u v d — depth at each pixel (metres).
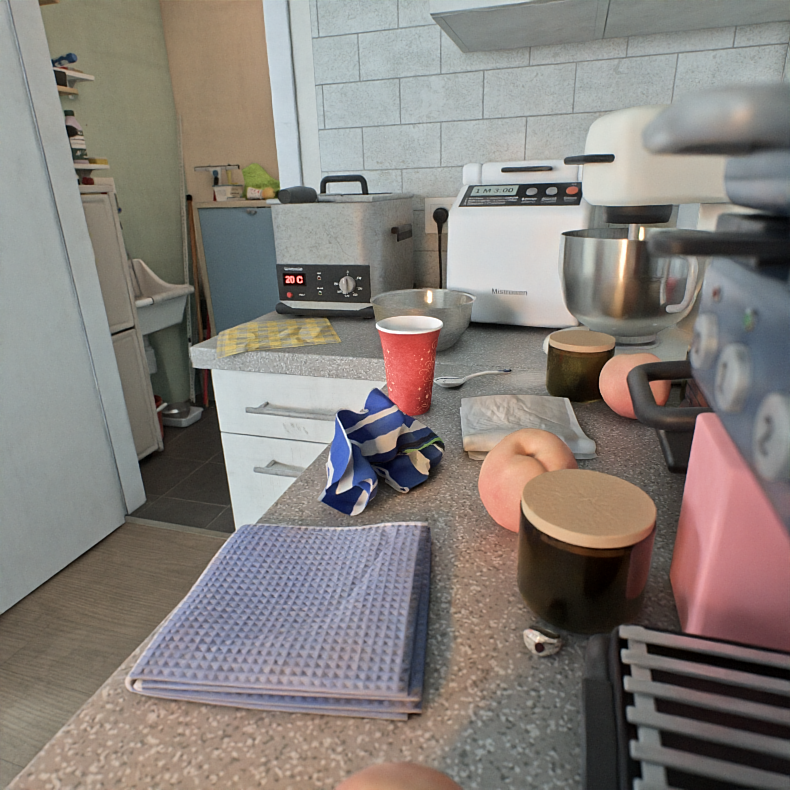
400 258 1.247
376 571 0.381
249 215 2.746
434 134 1.335
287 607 0.358
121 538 2.021
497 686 0.310
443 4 0.952
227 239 2.827
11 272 1.602
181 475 2.457
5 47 1.532
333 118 1.391
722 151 0.179
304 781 0.264
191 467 2.525
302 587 0.376
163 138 2.989
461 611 0.365
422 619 0.344
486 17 0.992
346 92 1.361
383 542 0.413
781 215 0.176
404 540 0.414
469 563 0.411
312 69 1.367
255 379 1.035
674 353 0.763
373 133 1.376
